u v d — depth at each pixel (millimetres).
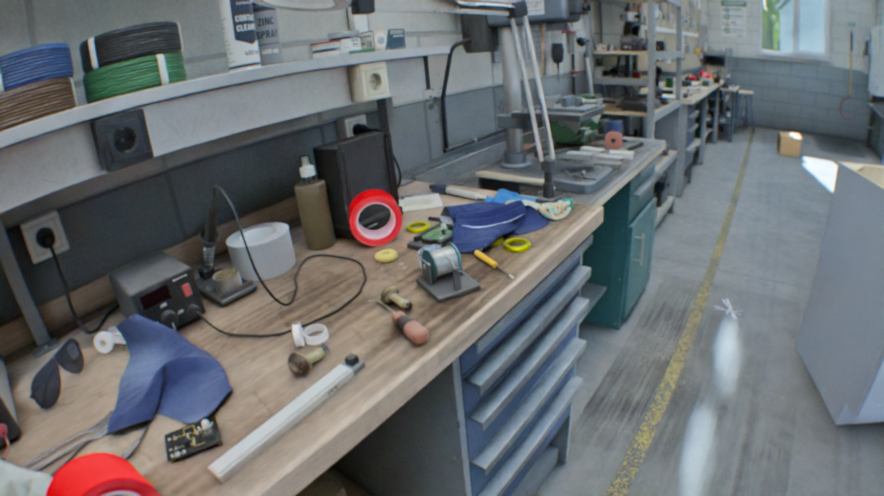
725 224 3158
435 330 686
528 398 1040
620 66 3131
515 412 1003
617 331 2132
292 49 1110
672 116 3530
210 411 532
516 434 955
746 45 6281
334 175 986
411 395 610
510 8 910
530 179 1401
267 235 960
